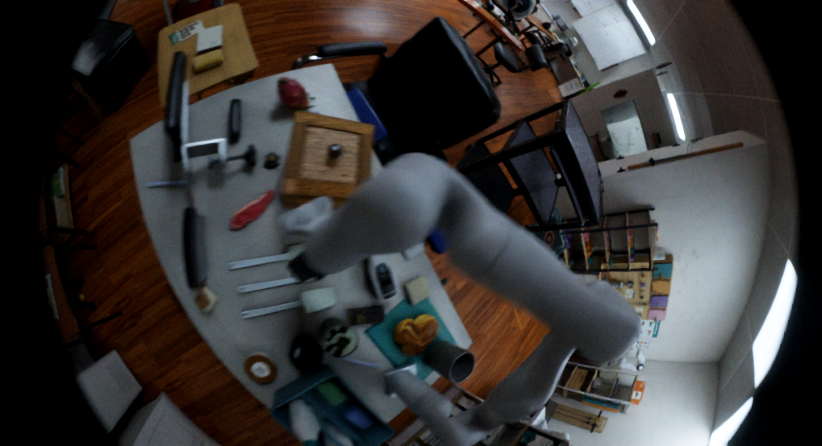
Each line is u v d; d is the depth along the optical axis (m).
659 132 2.482
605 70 3.761
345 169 0.419
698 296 1.096
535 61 1.913
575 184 1.091
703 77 0.867
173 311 0.635
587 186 0.966
